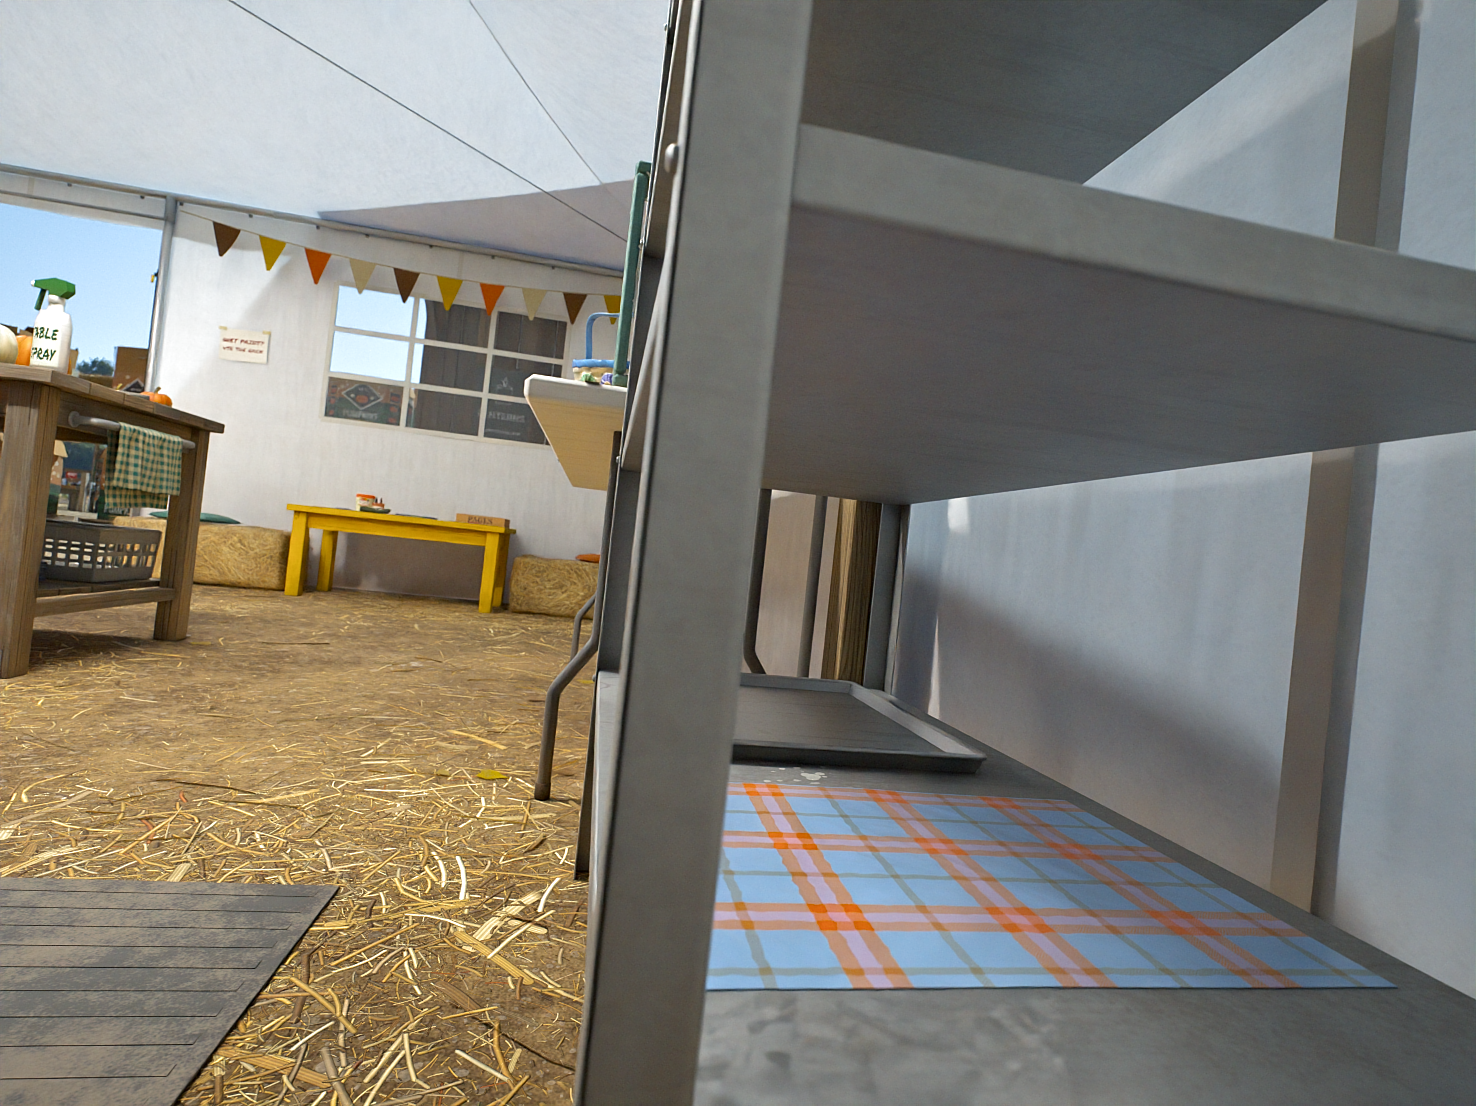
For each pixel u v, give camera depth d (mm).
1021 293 284
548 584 4620
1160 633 702
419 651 2856
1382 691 498
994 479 783
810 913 390
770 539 2352
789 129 230
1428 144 506
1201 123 720
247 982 752
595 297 5199
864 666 1191
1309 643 542
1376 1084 297
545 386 1192
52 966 742
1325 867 524
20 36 3705
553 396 1194
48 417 1859
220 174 4484
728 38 227
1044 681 865
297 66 3808
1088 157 739
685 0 588
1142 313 291
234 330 4784
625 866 223
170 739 1498
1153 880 489
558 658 3048
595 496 5206
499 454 5090
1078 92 646
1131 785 716
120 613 2992
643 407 594
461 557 5053
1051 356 355
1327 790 528
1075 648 818
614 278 5222
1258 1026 330
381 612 3942
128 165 4470
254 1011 717
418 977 799
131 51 3749
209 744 1493
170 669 2109
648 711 224
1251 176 655
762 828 507
